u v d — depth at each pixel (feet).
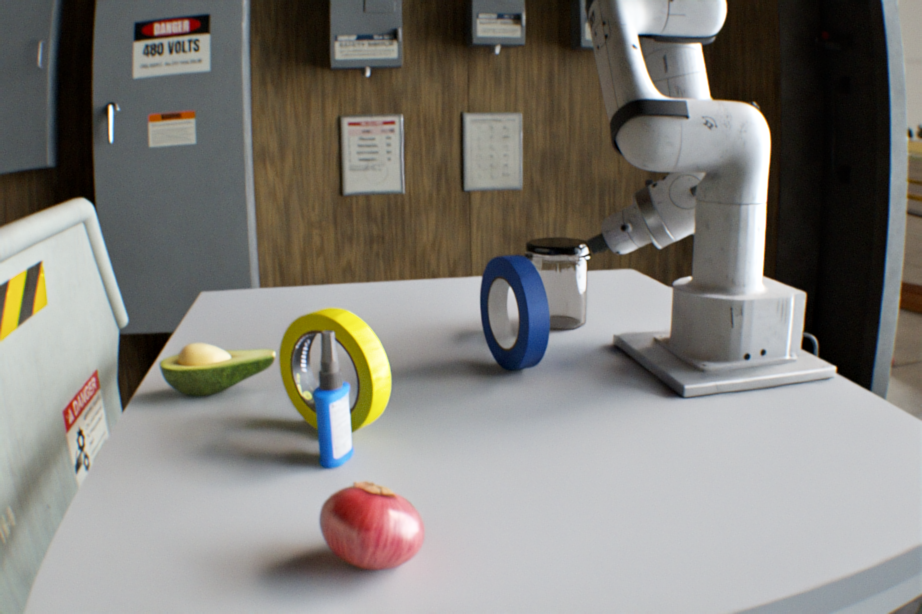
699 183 2.641
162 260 7.241
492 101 8.048
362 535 1.378
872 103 7.882
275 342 3.078
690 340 2.624
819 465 1.853
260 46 7.445
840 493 1.686
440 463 1.976
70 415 2.518
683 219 2.906
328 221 8.003
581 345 2.996
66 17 6.886
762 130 2.475
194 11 6.748
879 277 8.084
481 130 8.076
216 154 7.121
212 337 3.150
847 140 8.506
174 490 1.782
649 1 2.674
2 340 1.925
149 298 7.296
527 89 8.089
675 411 2.291
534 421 2.249
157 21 6.689
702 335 2.582
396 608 1.345
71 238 2.669
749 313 2.515
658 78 2.990
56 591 1.263
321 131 7.776
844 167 8.594
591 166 8.421
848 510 1.597
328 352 1.912
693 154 2.456
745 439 2.057
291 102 7.646
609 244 3.041
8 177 7.142
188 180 7.121
